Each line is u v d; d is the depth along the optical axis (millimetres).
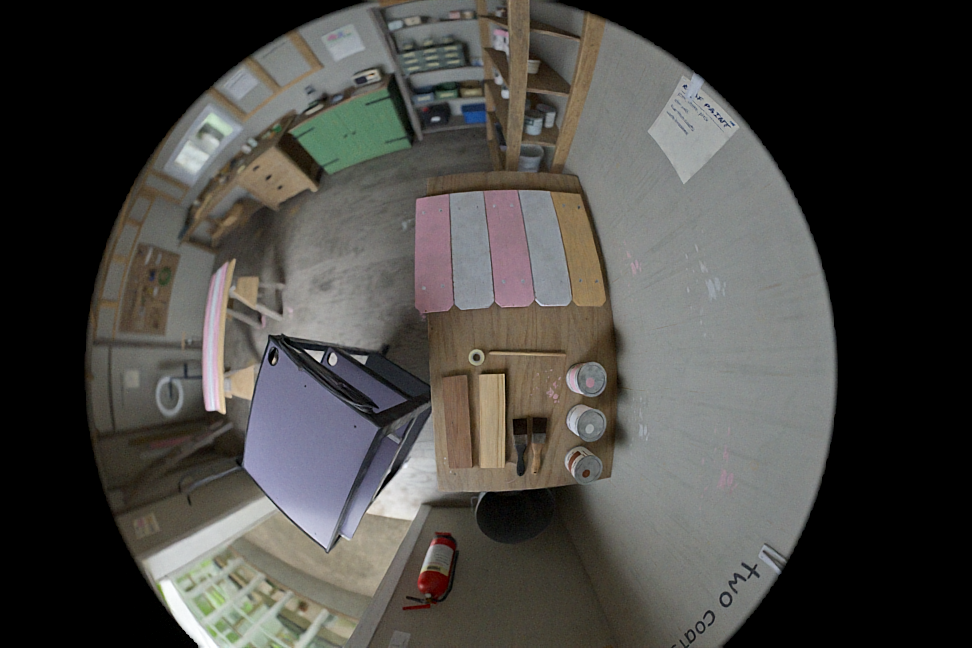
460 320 842
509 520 1301
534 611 635
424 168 1661
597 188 652
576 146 662
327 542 655
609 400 784
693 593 157
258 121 692
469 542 1231
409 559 1064
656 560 368
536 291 776
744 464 178
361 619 566
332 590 1743
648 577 366
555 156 802
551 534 1206
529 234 774
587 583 723
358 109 992
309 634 943
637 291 591
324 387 630
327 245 1768
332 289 1758
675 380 448
